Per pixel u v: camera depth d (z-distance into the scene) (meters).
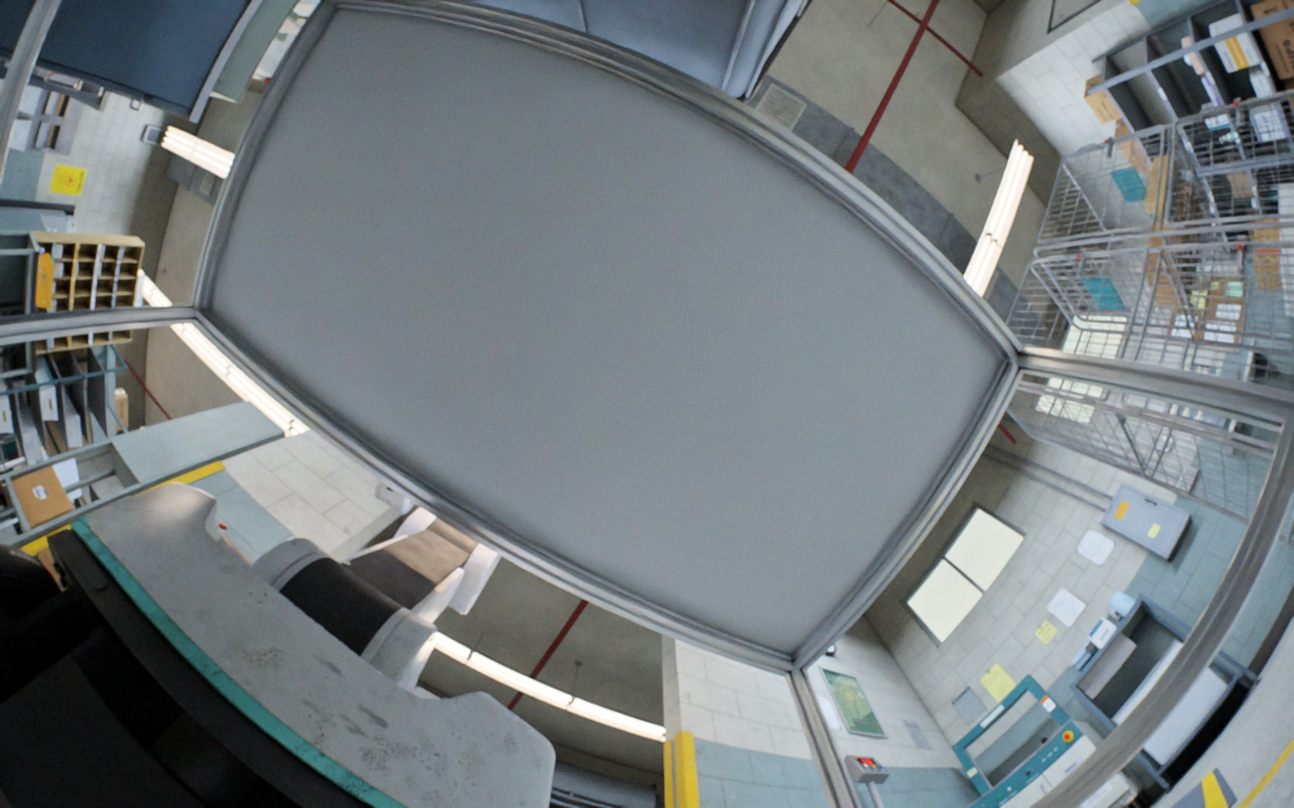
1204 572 0.756
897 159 2.679
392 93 0.408
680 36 0.457
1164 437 1.335
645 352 0.506
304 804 0.107
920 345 0.492
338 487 1.627
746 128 0.402
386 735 0.183
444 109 0.421
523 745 0.267
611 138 0.436
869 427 0.524
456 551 0.658
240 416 1.711
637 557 0.581
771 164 0.440
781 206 0.454
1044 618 1.854
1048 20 1.099
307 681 0.171
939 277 0.437
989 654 2.151
